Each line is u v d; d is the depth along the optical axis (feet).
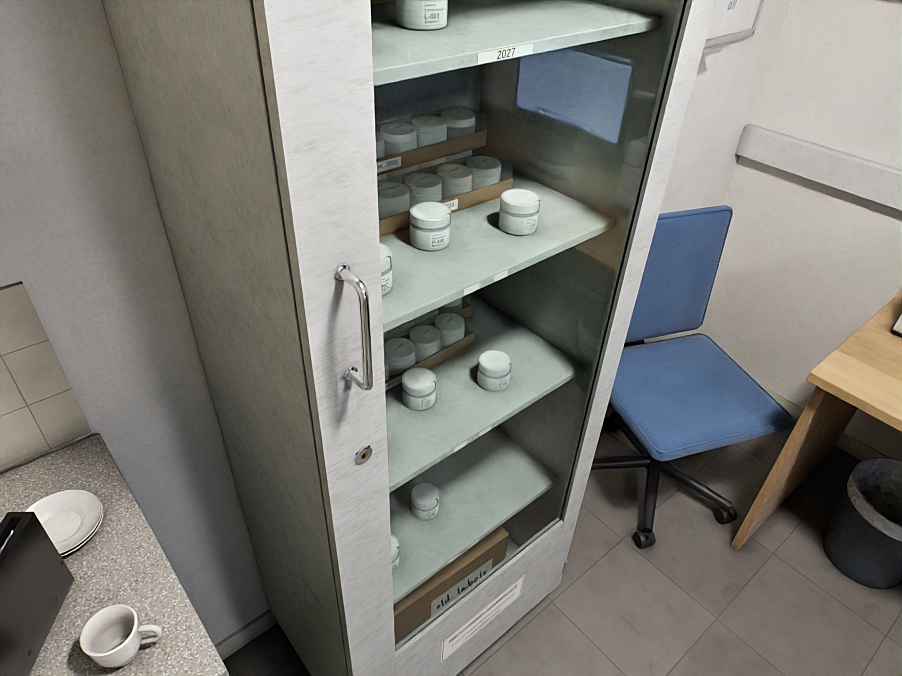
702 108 6.109
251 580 5.118
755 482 7.090
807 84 6.367
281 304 2.221
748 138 6.896
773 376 7.906
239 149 1.974
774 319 7.605
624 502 6.805
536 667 5.392
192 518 4.326
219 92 1.924
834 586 6.101
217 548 4.650
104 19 2.578
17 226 2.744
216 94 1.949
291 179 1.806
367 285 2.217
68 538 2.872
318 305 2.112
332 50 1.692
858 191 6.260
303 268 1.993
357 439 2.625
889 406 4.609
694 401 5.917
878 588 6.079
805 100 6.437
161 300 3.364
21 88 2.512
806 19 6.160
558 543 5.076
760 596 5.989
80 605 2.672
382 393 2.581
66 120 2.667
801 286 7.197
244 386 3.094
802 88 6.416
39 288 2.930
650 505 6.412
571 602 5.872
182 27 1.955
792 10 6.223
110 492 3.136
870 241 6.467
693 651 5.550
